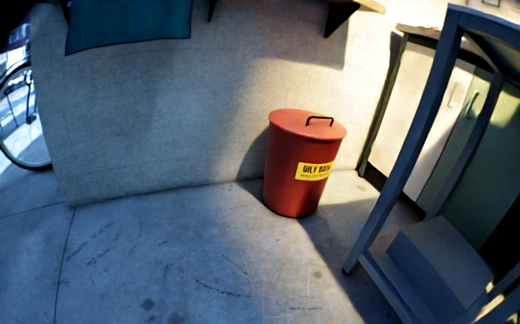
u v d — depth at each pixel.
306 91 0.952
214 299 0.668
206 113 0.853
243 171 1.116
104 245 0.721
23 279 0.505
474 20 0.234
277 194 0.926
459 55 0.618
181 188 1.027
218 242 0.834
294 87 0.919
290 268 0.800
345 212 1.078
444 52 0.328
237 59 0.751
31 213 0.726
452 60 0.333
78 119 0.619
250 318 0.643
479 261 0.592
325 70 0.909
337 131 0.787
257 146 1.054
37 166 0.931
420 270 0.588
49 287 0.532
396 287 0.610
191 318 0.608
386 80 1.050
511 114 0.503
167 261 0.734
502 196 0.611
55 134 0.596
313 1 0.666
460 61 0.617
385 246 0.730
